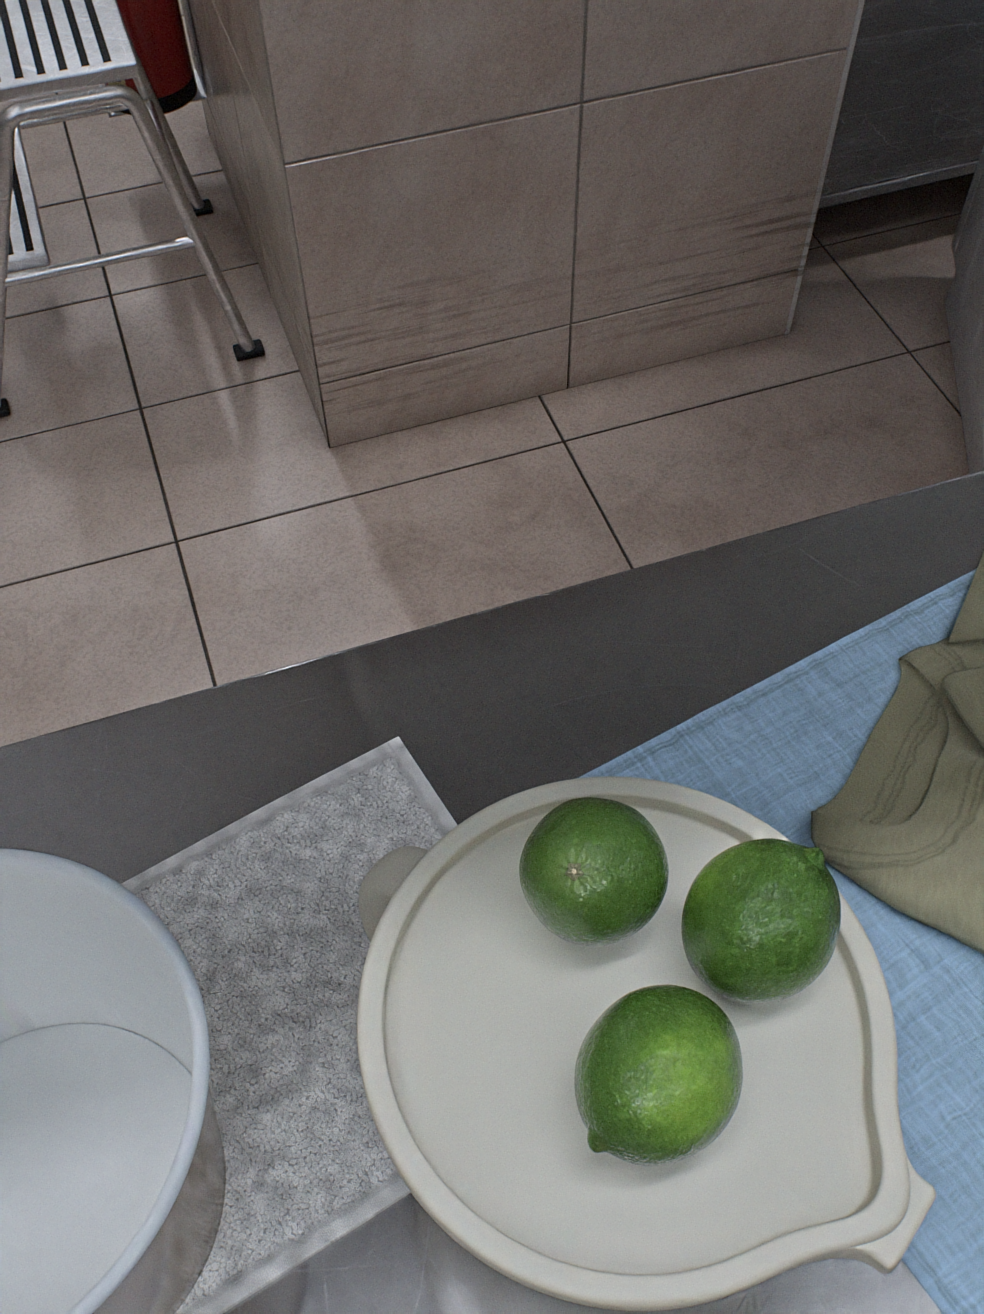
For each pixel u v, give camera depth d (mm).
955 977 582
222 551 1903
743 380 2109
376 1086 407
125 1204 515
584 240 1872
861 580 723
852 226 2351
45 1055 551
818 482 1971
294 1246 516
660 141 1781
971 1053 561
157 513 1950
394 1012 429
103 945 498
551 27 1593
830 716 667
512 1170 400
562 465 1999
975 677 660
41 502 1966
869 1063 414
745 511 1937
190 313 2228
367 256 1766
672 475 1983
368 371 1928
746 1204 394
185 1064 545
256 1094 552
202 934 596
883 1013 421
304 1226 520
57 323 2217
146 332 2200
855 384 2100
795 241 2014
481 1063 419
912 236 2331
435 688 682
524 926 447
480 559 1887
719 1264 377
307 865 617
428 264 1811
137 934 466
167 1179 395
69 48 1761
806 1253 378
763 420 2053
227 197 2428
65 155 2518
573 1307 505
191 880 613
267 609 1836
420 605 1837
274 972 585
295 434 2047
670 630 703
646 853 412
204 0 1960
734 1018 428
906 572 726
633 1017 383
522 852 426
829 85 1803
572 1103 412
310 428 2055
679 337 2094
